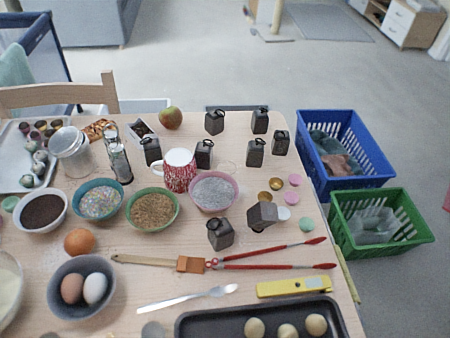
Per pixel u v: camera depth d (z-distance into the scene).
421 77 2.831
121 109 1.838
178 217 0.689
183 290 0.571
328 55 3.012
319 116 1.873
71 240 0.574
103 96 0.931
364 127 1.750
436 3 3.090
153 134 0.836
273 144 0.828
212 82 2.498
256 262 0.621
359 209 1.556
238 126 0.931
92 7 2.499
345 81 2.655
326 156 1.781
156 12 3.608
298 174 0.804
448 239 1.539
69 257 0.601
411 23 2.970
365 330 1.206
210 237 0.630
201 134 0.895
